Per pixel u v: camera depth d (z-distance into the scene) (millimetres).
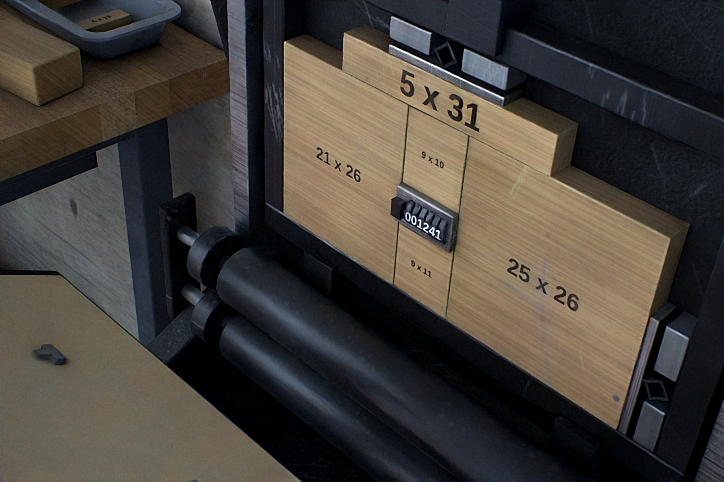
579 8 415
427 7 453
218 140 1258
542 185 446
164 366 461
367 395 531
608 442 481
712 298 405
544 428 535
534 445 490
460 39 438
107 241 1614
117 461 374
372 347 539
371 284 567
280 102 560
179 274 661
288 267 696
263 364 605
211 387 695
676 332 426
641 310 434
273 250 651
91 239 1655
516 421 818
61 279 507
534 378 501
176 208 631
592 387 474
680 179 413
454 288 517
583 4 413
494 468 484
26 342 432
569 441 491
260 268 589
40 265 1867
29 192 1197
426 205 501
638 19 397
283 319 567
